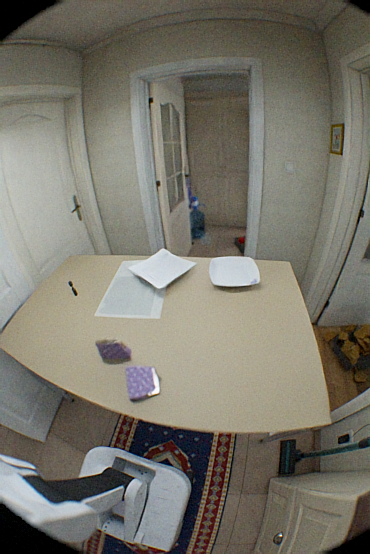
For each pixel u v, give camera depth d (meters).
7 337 0.570
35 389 0.774
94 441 0.792
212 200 3.037
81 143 1.120
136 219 1.577
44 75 0.444
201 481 0.638
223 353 0.590
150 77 0.866
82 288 0.873
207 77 1.805
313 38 0.404
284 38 0.488
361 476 0.194
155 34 0.564
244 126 2.234
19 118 0.537
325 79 0.640
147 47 0.652
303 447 0.744
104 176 1.362
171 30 0.542
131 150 1.214
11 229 0.783
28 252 0.954
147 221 1.559
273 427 0.378
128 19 0.350
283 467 0.641
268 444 0.815
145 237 1.674
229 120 2.215
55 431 0.764
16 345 0.548
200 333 0.660
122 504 0.315
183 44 0.642
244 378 0.513
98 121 1.063
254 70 0.731
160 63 0.759
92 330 0.664
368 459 0.278
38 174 0.905
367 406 0.477
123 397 0.461
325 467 0.509
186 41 0.622
